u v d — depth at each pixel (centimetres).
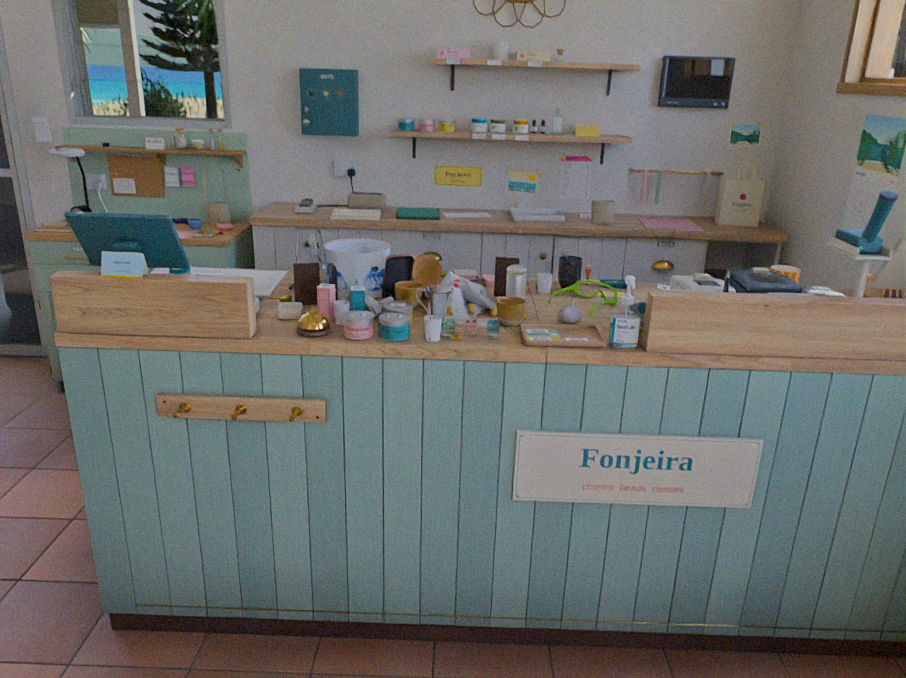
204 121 350.6
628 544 193.8
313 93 336.3
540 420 181.6
